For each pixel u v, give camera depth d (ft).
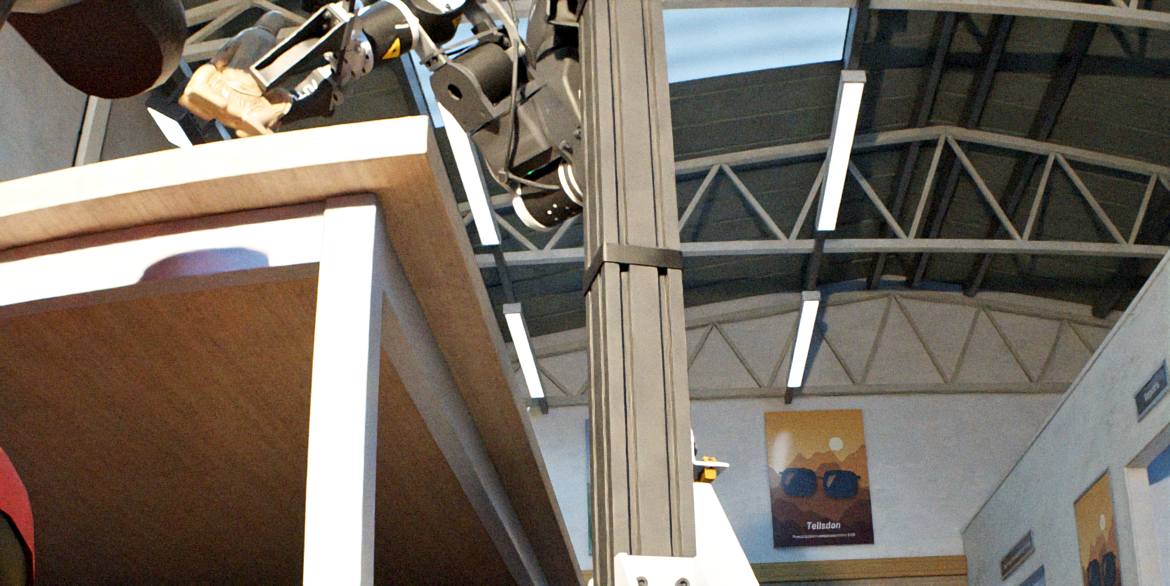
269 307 2.612
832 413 31.421
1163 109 22.297
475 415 3.321
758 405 31.725
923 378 31.585
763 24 20.743
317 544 2.017
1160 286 16.289
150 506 4.006
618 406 2.897
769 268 30.945
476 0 3.400
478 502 3.655
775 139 24.883
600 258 2.994
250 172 2.066
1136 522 18.265
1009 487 25.796
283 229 2.174
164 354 2.814
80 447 3.403
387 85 20.818
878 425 31.381
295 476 3.769
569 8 3.541
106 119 16.768
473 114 3.462
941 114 24.572
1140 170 23.683
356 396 2.071
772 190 27.004
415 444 3.529
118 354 2.791
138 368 2.883
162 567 4.820
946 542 30.571
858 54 17.018
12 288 2.202
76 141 16.151
